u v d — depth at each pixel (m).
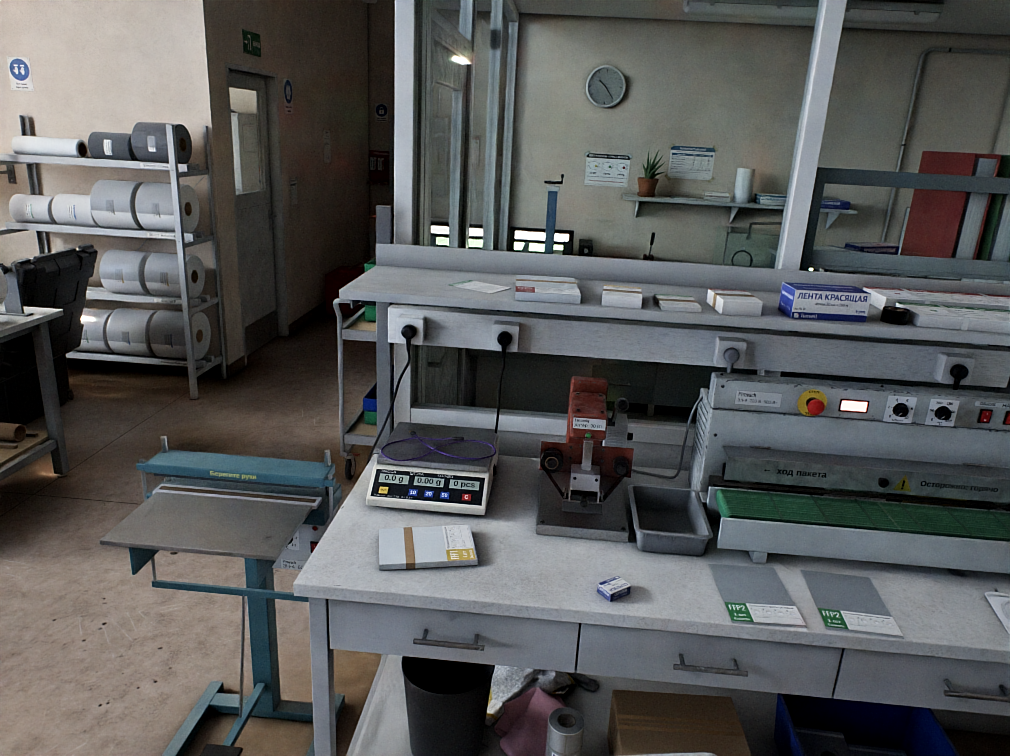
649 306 1.699
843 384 1.806
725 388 1.807
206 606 2.780
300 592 1.536
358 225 8.184
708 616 1.498
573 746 1.798
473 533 1.757
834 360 1.964
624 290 1.738
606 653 1.558
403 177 1.976
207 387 5.012
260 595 2.023
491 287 1.802
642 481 2.072
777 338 1.958
